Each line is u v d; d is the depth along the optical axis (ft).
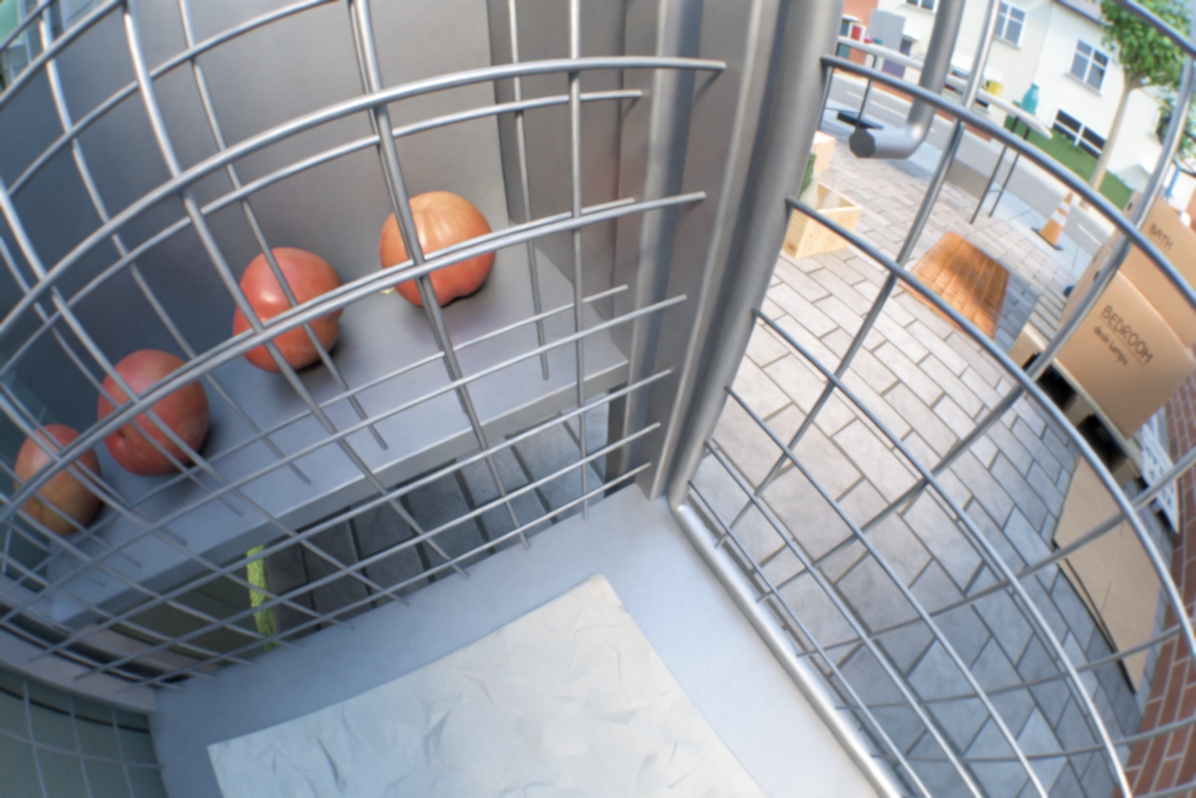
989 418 0.280
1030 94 3.114
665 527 1.021
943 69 0.253
